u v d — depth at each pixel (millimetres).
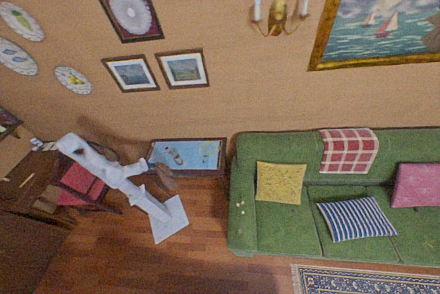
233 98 1378
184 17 966
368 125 1493
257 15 850
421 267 1474
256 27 977
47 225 1823
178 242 1841
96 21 1016
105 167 929
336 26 939
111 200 2270
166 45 1093
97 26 1037
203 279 1610
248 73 1200
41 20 1034
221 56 1122
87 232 2036
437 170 1258
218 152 1631
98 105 1552
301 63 1118
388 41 976
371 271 1496
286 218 1473
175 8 936
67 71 1289
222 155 1602
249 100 1381
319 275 1521
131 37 1062
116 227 2030
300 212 1495
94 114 1650
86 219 2142
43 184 1744
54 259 1889
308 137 1427
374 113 1388
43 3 965
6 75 1371
